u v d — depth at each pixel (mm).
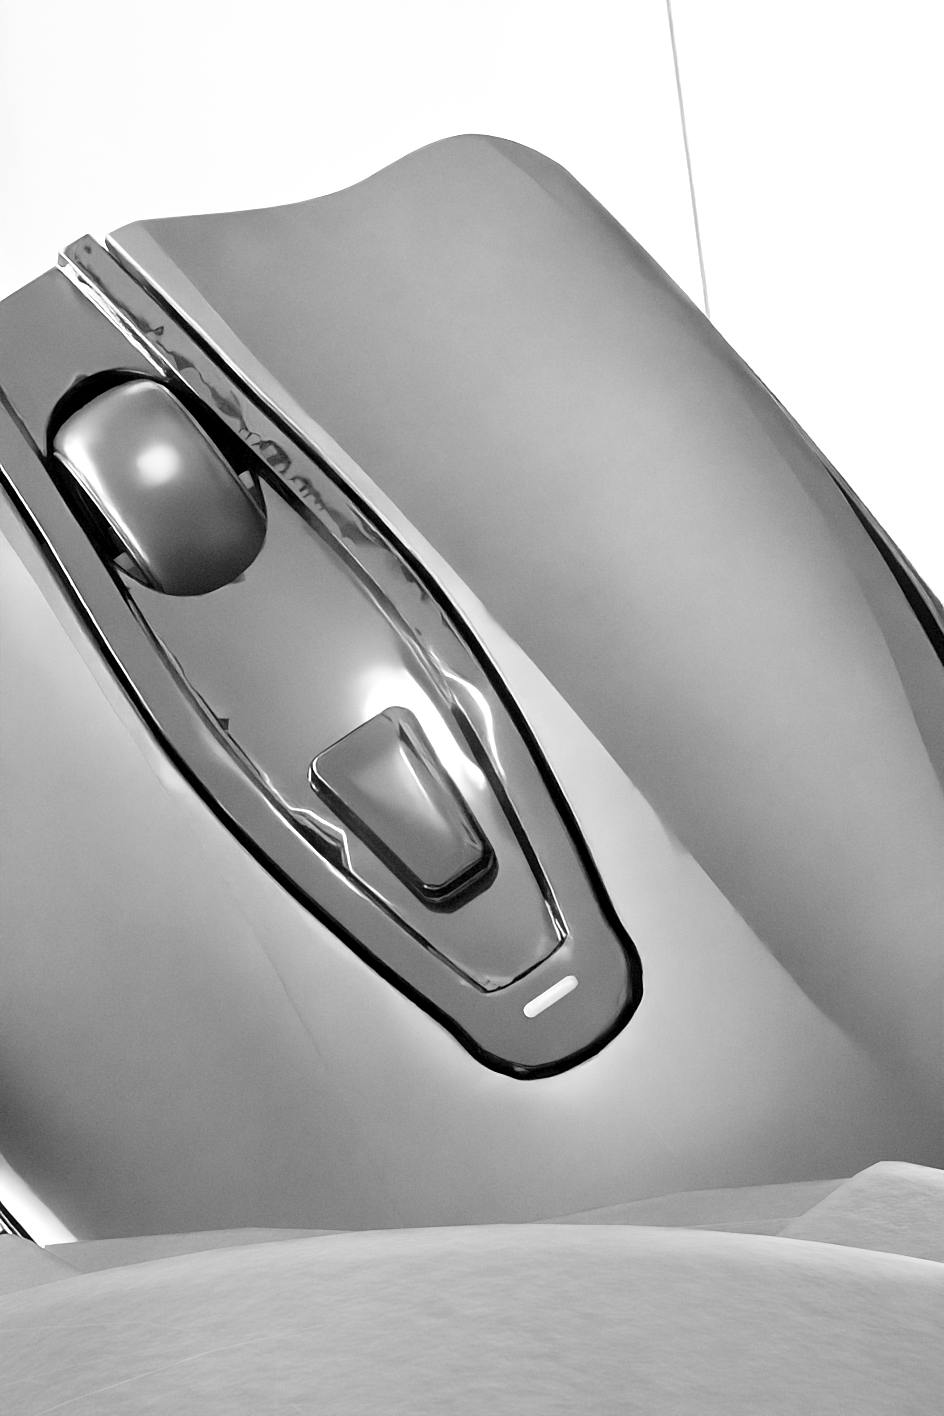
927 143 257
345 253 197
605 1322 66
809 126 267
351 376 191
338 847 179
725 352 191
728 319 275
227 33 542
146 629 186
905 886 174
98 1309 68
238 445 190
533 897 176
